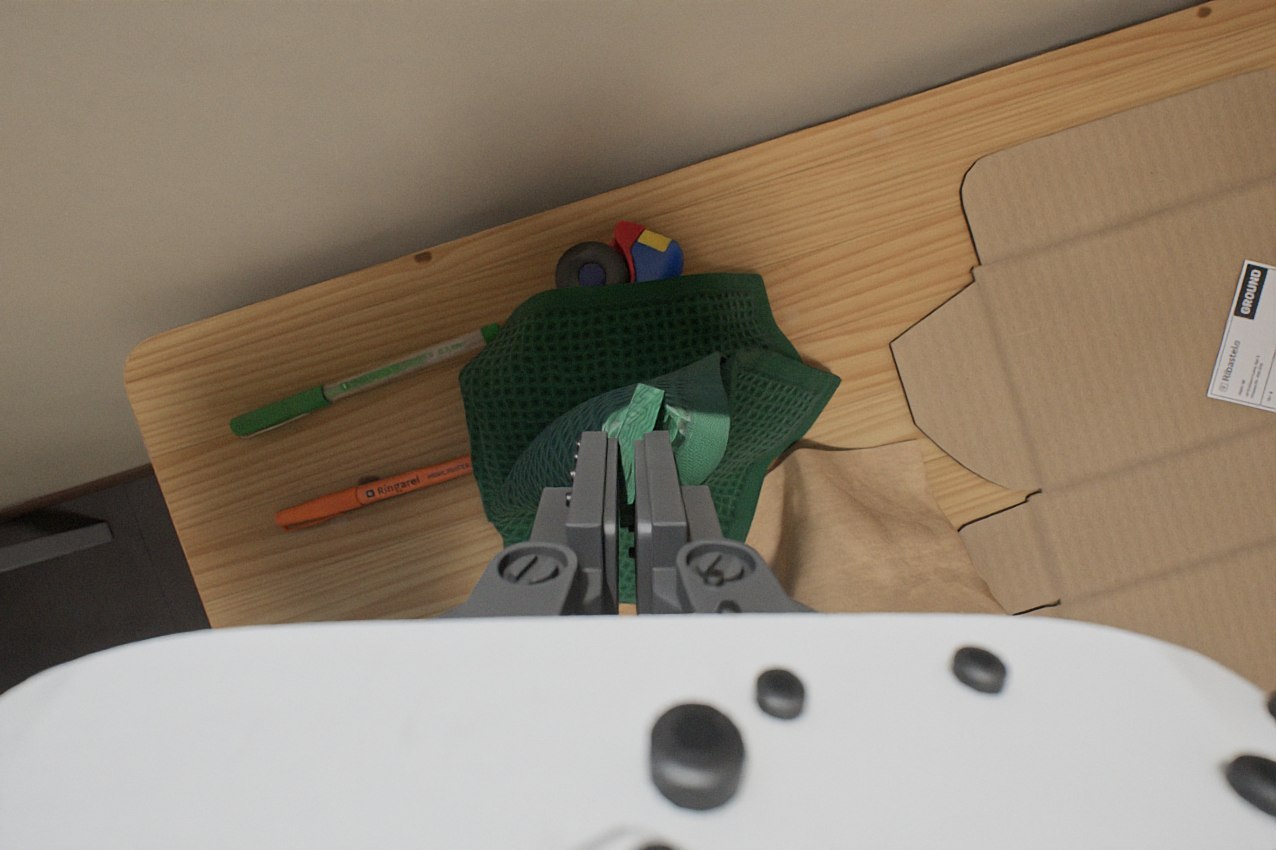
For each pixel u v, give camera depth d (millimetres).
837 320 318
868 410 320
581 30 207
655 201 316
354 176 259
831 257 317
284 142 219
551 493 111
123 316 335
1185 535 319
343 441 322
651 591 90
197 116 190
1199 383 316
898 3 256
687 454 128
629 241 270
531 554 85
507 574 81
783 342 292
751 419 284
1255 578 319
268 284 355
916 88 364
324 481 322
